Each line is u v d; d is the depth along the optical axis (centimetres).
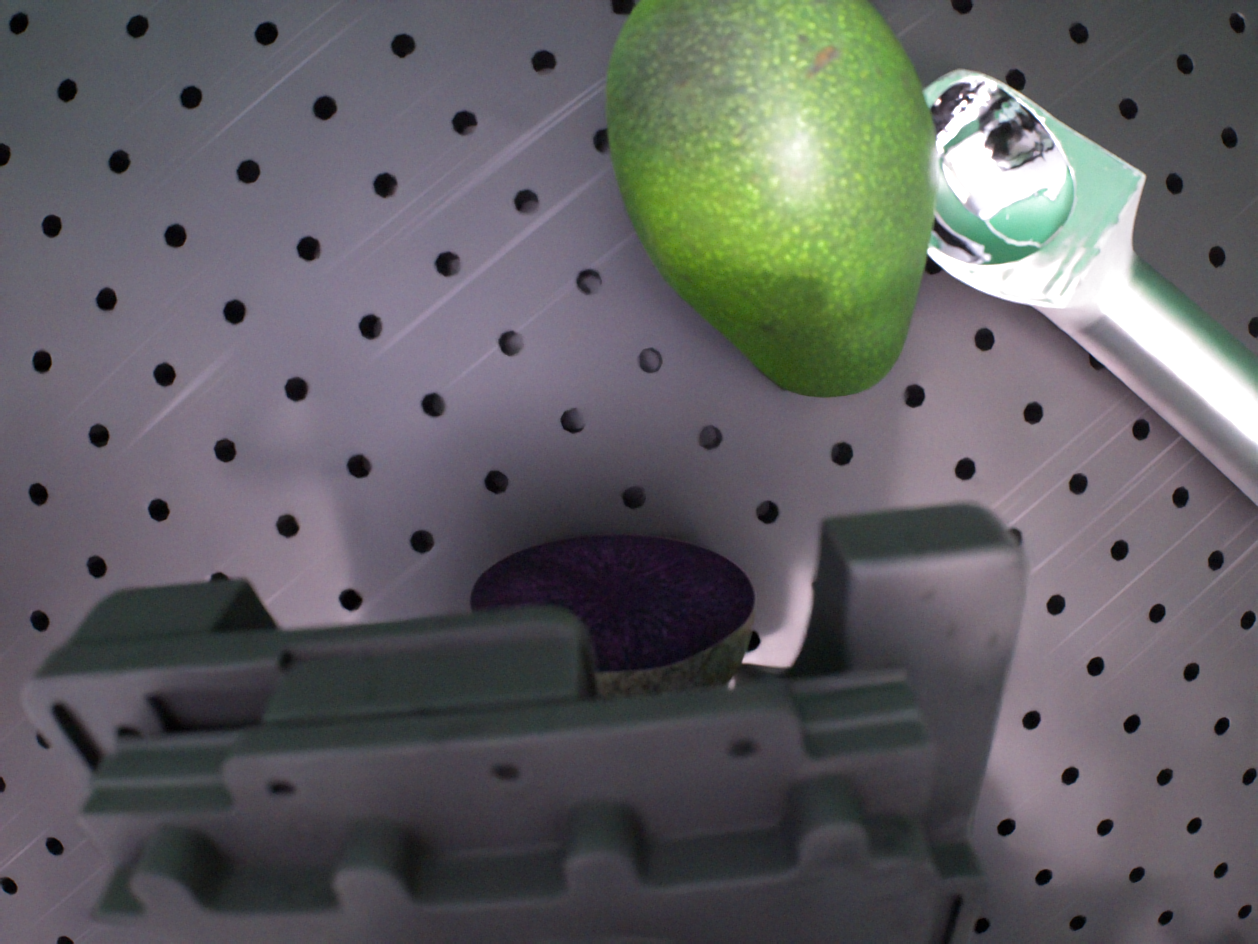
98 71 17.7
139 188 18.2
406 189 18.8
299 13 18.0
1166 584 21.8
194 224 18.4
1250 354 18.5
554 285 19.4
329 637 7.4
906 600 8.0
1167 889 23.3
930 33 19.3
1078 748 22.2
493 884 6.6
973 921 10.4
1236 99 20.2
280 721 6.7
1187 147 20.2
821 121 12.1
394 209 18.8
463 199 18.9
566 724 6.2
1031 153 18.6
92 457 18.9
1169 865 23.2
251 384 19.0
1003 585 8.0
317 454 19.4
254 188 18.4
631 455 20.0
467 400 19.5
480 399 19.6
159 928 6.5
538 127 18.8
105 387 18.7
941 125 18.8
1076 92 19.8
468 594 20.2
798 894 6.6
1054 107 19.8
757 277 13.9
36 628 19.4
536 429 19.8
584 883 6.3
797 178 12.5
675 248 14.3
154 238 18.4
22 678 19.4
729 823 6.9
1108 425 21.0
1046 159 18.3
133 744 7.2
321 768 6.2
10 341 18.3
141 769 6.9
